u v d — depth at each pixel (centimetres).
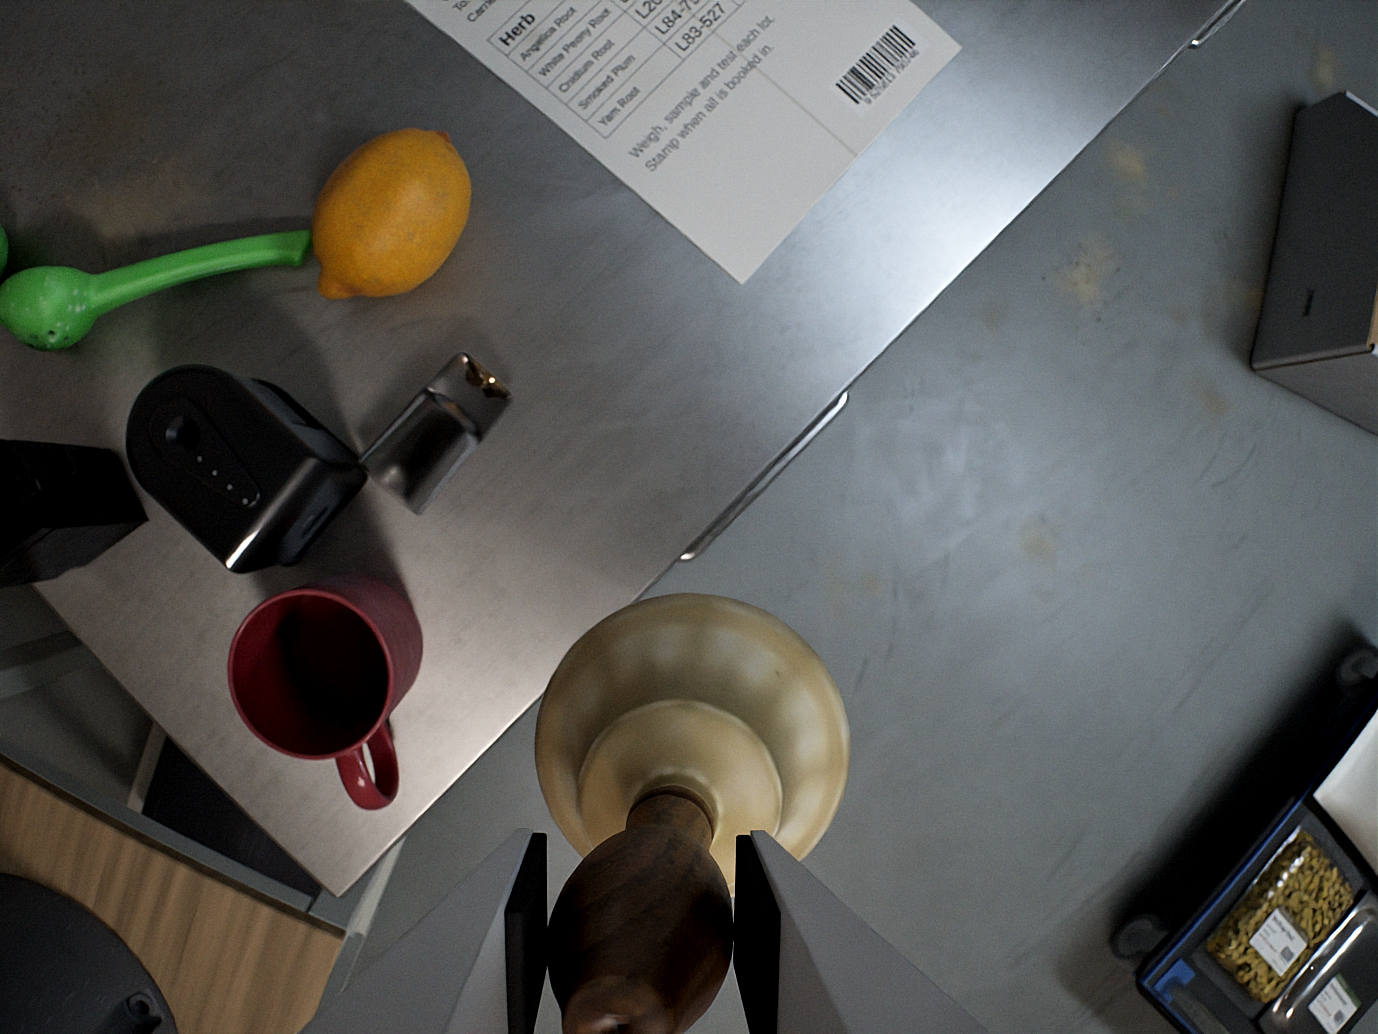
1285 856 135.3
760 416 57.5
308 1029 6.8
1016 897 152.5
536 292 55.6
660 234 56.4
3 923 51.5
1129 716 153.8
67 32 51.1
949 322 147.5
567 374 56.0
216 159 52.9
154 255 52.7
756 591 145.3
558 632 56.5
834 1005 7.8
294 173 53.6
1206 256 152.9
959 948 151.6
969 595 149.4
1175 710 154.8
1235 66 152.9
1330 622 158.5
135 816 60.4
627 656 25.1
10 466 41.2
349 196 47.5
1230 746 156.6
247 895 58.4
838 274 57.8
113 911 57.1
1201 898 138.4
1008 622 150.4
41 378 52.0
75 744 133.3
